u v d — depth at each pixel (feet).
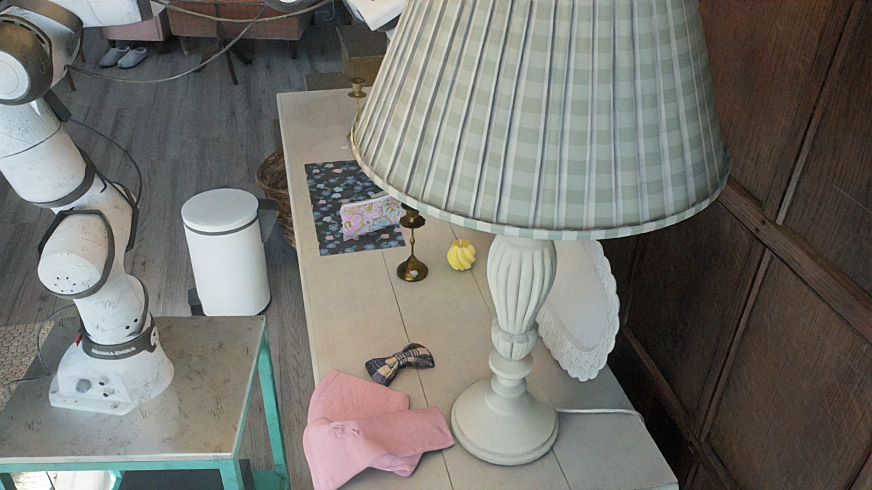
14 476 6.764
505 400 3.580
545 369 4.108
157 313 8.786
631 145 2.204
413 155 2.362
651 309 4.086
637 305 4.239
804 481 2.975
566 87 2.145
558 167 2.189
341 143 6.361
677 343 3.845
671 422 4.012
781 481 3.125
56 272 3.611
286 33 15.534
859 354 2.594
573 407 3.876
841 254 2.621
